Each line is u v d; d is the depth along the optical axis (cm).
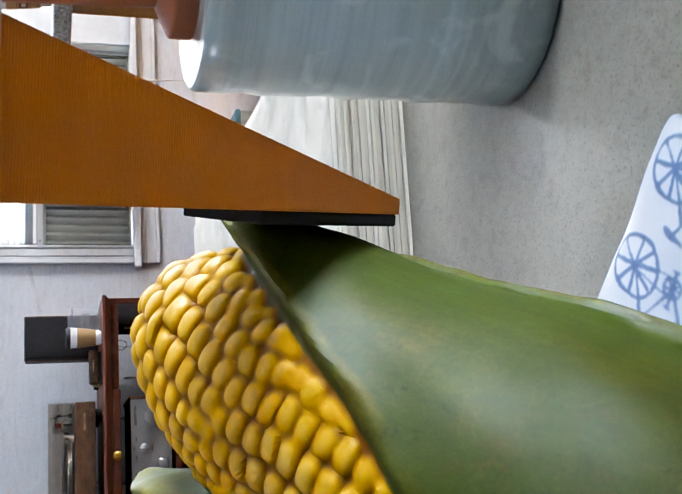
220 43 31.5
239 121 342.0
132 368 343.5
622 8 30.1
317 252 14.4
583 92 32.4
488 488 11.2
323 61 32.9
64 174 10.2
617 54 30.4
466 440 11.6
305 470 12.5
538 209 35.3
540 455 11.2
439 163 44.3
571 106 33.1
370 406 12.2
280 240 14.6
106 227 360.4
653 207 25.7
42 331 308.9
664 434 11.1
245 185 12.5
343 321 13.1
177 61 376.8
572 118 33.0
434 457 11.6
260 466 13.2
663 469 10.8
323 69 33.3
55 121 10.1
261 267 14.2
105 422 284.9
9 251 340.4
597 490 10.8
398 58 33.4
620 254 26.9
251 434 13.2
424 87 35.1
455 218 42.6
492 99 36.6
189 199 11.7
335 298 13.5
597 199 31.5
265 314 13.8
